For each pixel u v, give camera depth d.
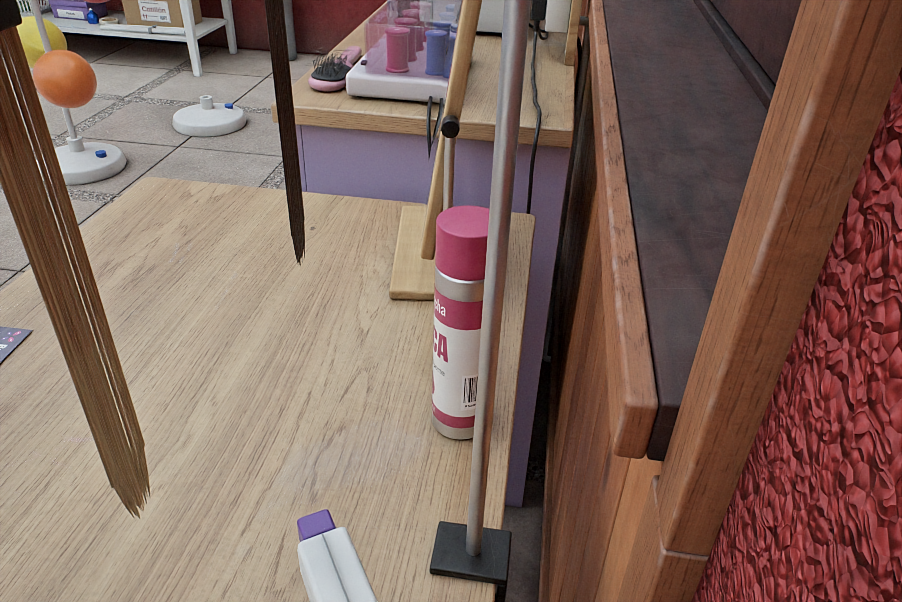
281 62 0.509
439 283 0.543
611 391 0.392
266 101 3.634
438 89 1.053
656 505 0.367
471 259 0.516
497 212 0.357
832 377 0.227
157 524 0.542
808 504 0.235
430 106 1.032
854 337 0.215
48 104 3.489
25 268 2.237
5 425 0.624
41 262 0.283
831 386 0.227
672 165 0.588
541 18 1.290
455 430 0.616
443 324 0.559
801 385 0.251
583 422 0.865
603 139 0.641
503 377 0.699
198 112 3.251
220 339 0.736
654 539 0.360
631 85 0.771
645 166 0.585
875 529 0.191
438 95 1.058
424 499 0.569
